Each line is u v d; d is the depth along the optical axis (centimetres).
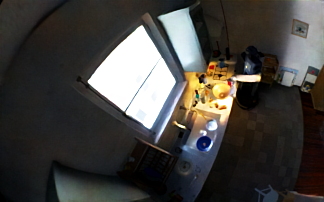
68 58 38.1
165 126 115.5
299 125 99.8
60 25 28.1
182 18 71.2
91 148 55.3
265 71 169.9
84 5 33.9
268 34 119.8
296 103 123.0
